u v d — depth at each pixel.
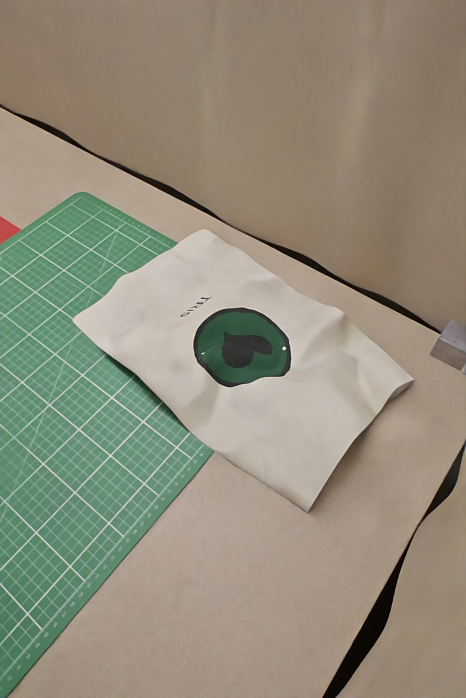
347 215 0.573
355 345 0.585
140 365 0.544
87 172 0.800
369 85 0.452
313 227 0.631
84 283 0.657
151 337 0.558
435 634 0.263
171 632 0.425
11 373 0.579
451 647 0.223
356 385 0.548
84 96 0.740
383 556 0.455
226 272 0.659
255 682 0.403
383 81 0.440
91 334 0.607
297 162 0.571
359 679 0.366
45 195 0.770
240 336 0.586
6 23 0.753
